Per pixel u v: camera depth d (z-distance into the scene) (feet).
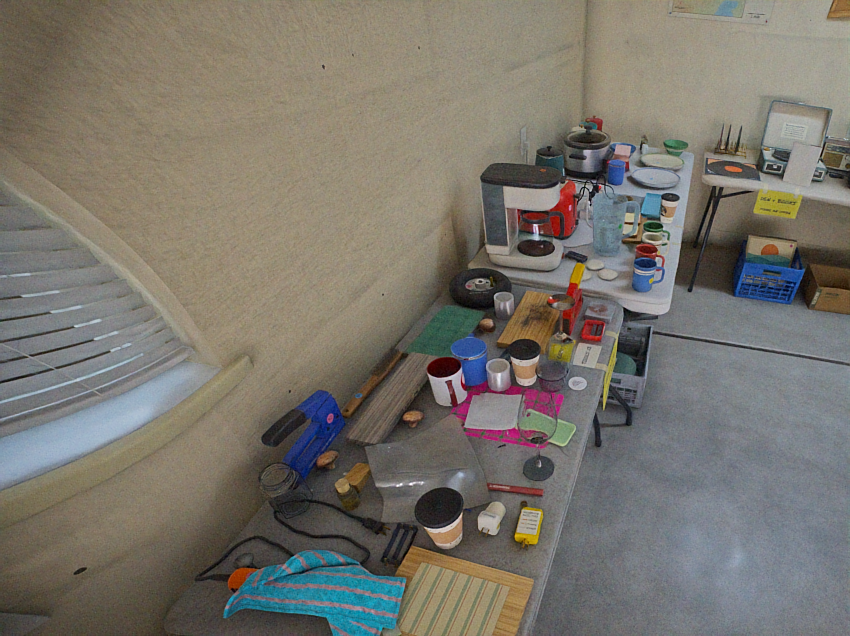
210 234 2.477
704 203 11.226
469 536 2.926
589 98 10.208
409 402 3.659
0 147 1.980
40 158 2.023
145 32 2.256
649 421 7.093
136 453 2.280
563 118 8.994
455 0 4.397
